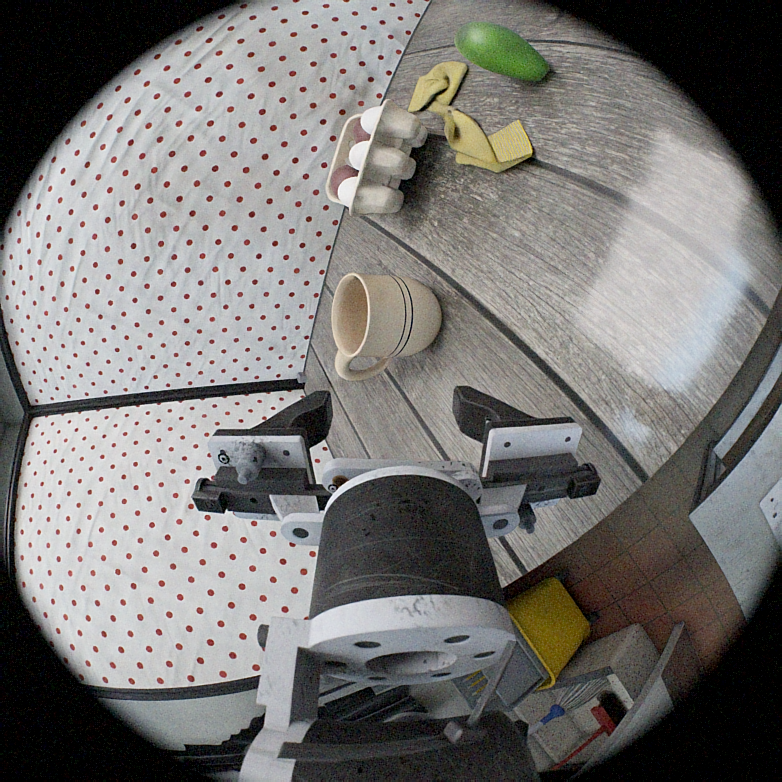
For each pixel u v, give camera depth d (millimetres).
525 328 273
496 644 63
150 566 361
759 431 240
